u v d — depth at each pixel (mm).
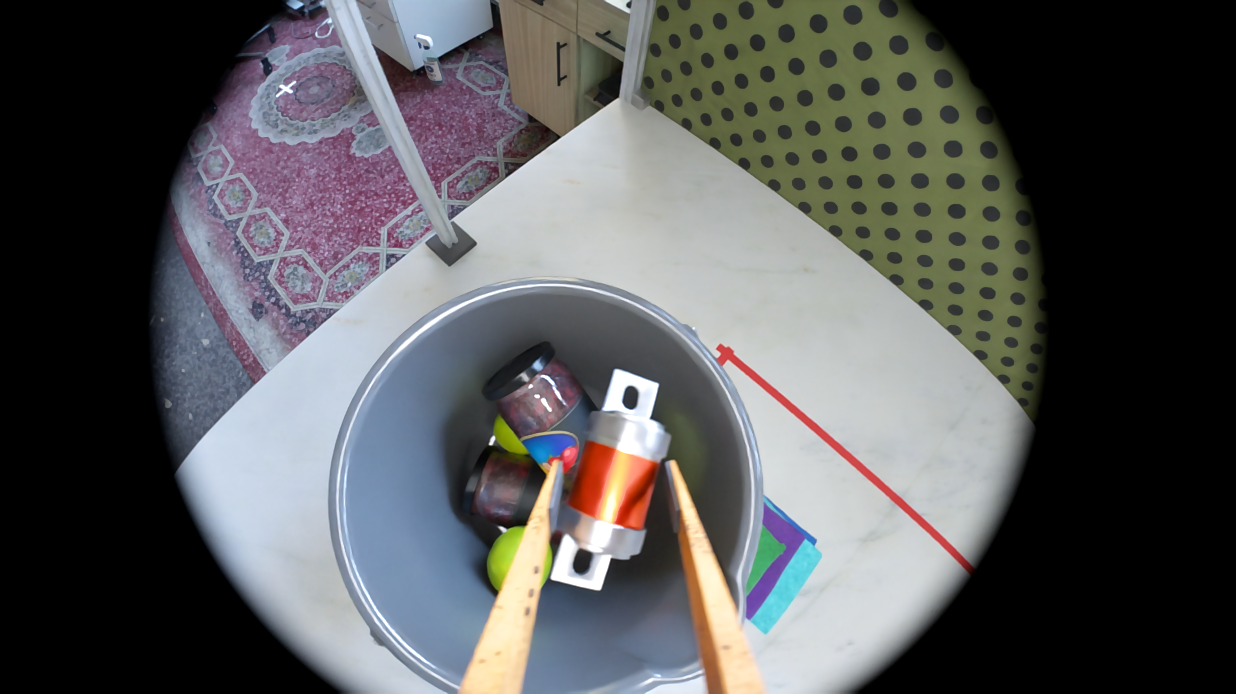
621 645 292
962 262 542
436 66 1819
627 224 672
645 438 166
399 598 278
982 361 619
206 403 1278
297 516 473
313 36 2063
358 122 1798
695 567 118
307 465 498
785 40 512
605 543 152
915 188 526
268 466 492
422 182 488
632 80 728
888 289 662
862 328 630
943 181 488
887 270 658
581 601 383
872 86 474
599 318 382
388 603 264
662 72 702
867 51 446
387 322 581
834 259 676
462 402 446
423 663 241
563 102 1491
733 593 274
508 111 1869
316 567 453
